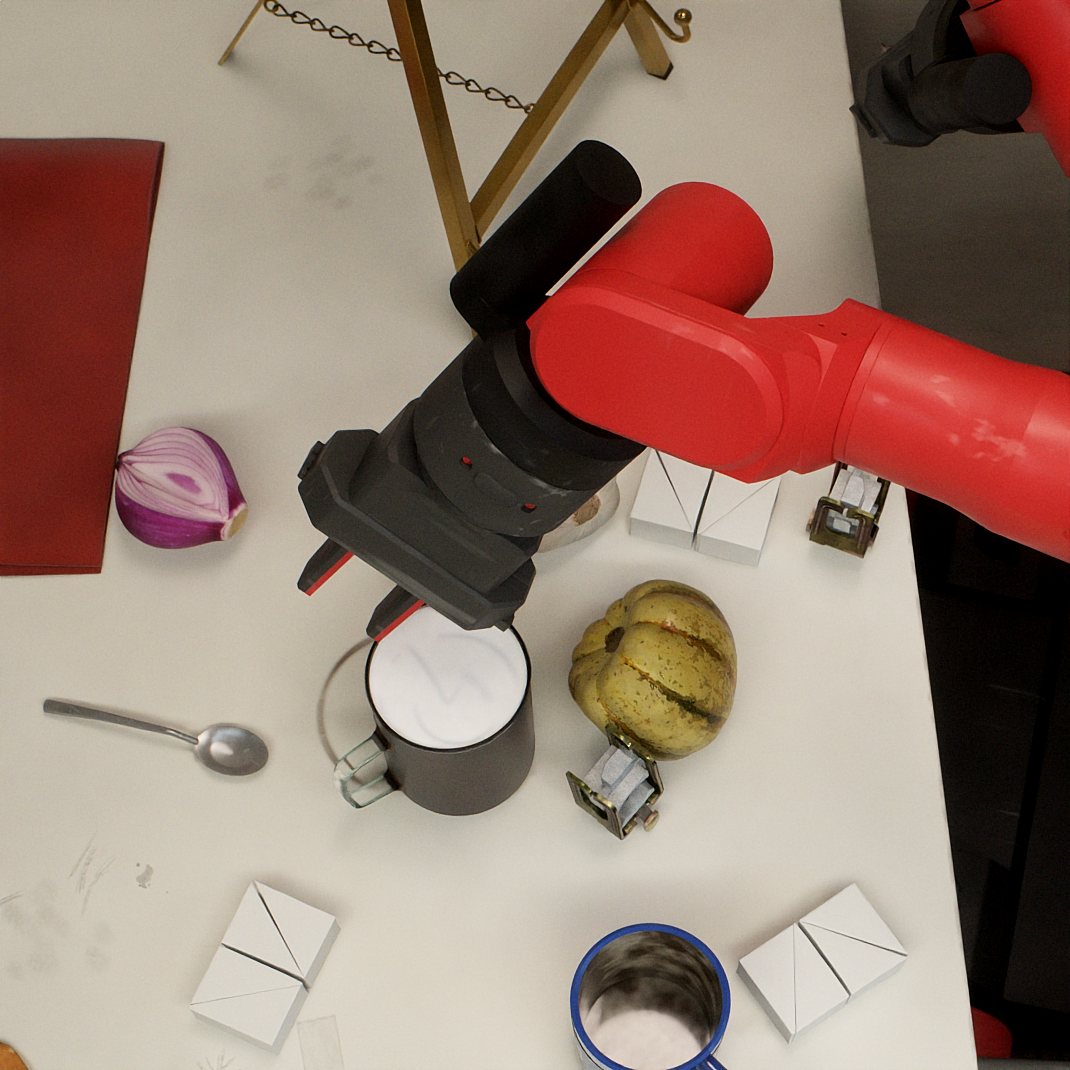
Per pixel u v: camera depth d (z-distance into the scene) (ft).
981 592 5.920
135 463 3.713
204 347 3.940
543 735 3.807
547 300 2.656
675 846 3.781
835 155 4.236
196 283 3.976
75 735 3.695
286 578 3.829
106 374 3.882
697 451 2.715
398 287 4.026
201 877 3.654
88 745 3.693
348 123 4.120
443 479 2.939
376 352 3.980
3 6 4.109
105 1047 3.550
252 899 3.573
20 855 3.622
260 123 4.096
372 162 4.100
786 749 3.858
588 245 2.744
